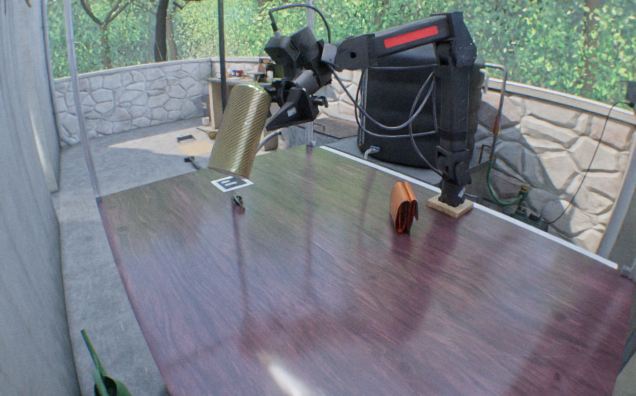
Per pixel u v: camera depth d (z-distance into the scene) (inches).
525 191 83.67
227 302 20.41
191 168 138.52
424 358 16.65
